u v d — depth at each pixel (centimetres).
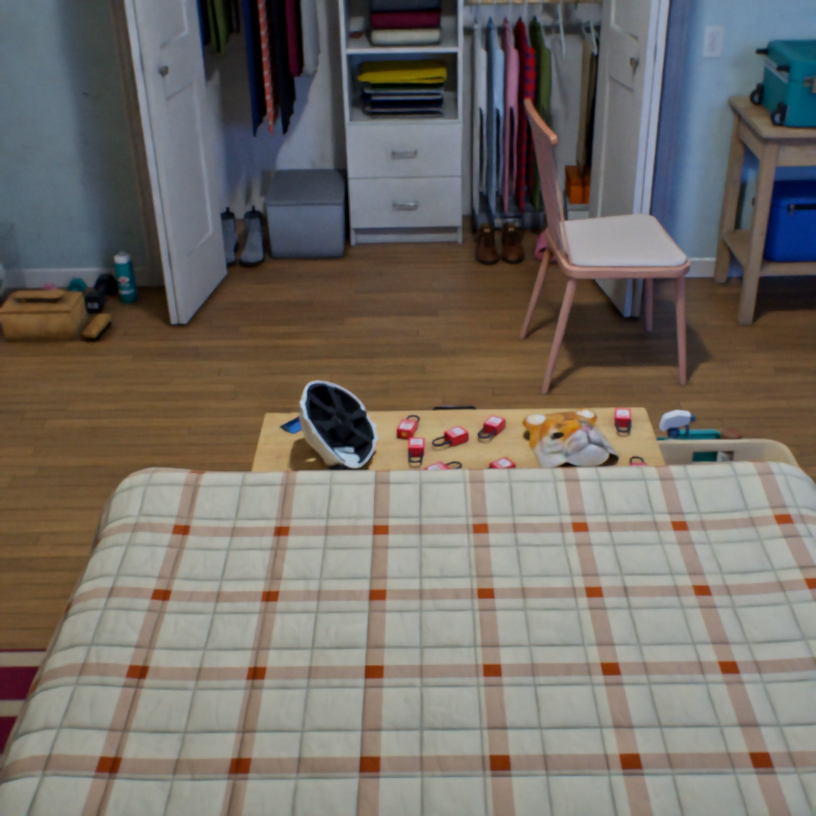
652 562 198.2
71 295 417.5
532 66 434.8
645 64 370.5
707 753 159.6
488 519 210.1
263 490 217.6
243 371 388.5
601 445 243.8
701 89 415.0
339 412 253.7
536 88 450.2
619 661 176.5
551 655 178.0
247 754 161.0
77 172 431.7
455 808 152.0
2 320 408.2
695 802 152.1
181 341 410.0
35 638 269.3
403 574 196.6
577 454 242.4
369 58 484.7
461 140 464.4
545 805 152.2
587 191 494.0
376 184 474.2
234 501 215.3
